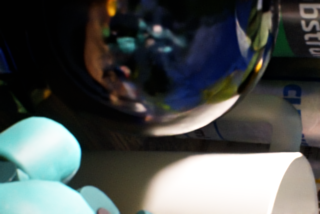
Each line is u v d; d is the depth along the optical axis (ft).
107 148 1.383
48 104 1.202
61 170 0.654
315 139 1.505
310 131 1.489
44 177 0.638
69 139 0.668
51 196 0.407
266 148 1.746
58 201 0.409
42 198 0.397
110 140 1.391
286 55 1.269
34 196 0.393
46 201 0.397
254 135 1.549
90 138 1.326
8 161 0.621
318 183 1.679
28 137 0.643
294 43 1.214
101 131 1.359
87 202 0.454
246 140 1.583
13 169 0.611
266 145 1.752
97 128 1.346
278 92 1.480
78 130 1.288
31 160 0.630
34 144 0.640
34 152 0.635
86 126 1.311
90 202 0.458
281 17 1.178
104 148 1.373
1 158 0.622
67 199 0.419
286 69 1.486
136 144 1.487
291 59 1.498
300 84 1.467
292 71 1.480
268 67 1.501
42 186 0.416
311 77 1.464
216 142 1.792
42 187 0.415
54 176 0.647
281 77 1.483
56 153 0.650
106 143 1.378
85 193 0.458
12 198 0.383
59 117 1.232
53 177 0.647
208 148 1.786
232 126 1.543
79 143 1.293
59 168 0.652
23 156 0.627
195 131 1.592
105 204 0.476
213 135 1.590
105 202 0.478
